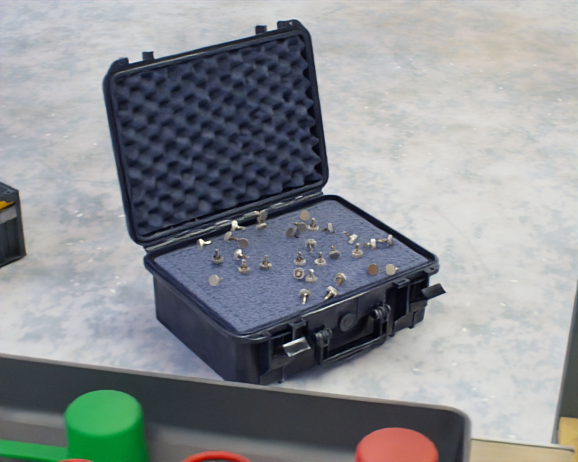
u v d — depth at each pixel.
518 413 2.028
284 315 2.044
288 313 2.049
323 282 2.139
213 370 2.122
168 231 2.251
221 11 3.889
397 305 2.190
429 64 3.480
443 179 2.816
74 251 2.506
